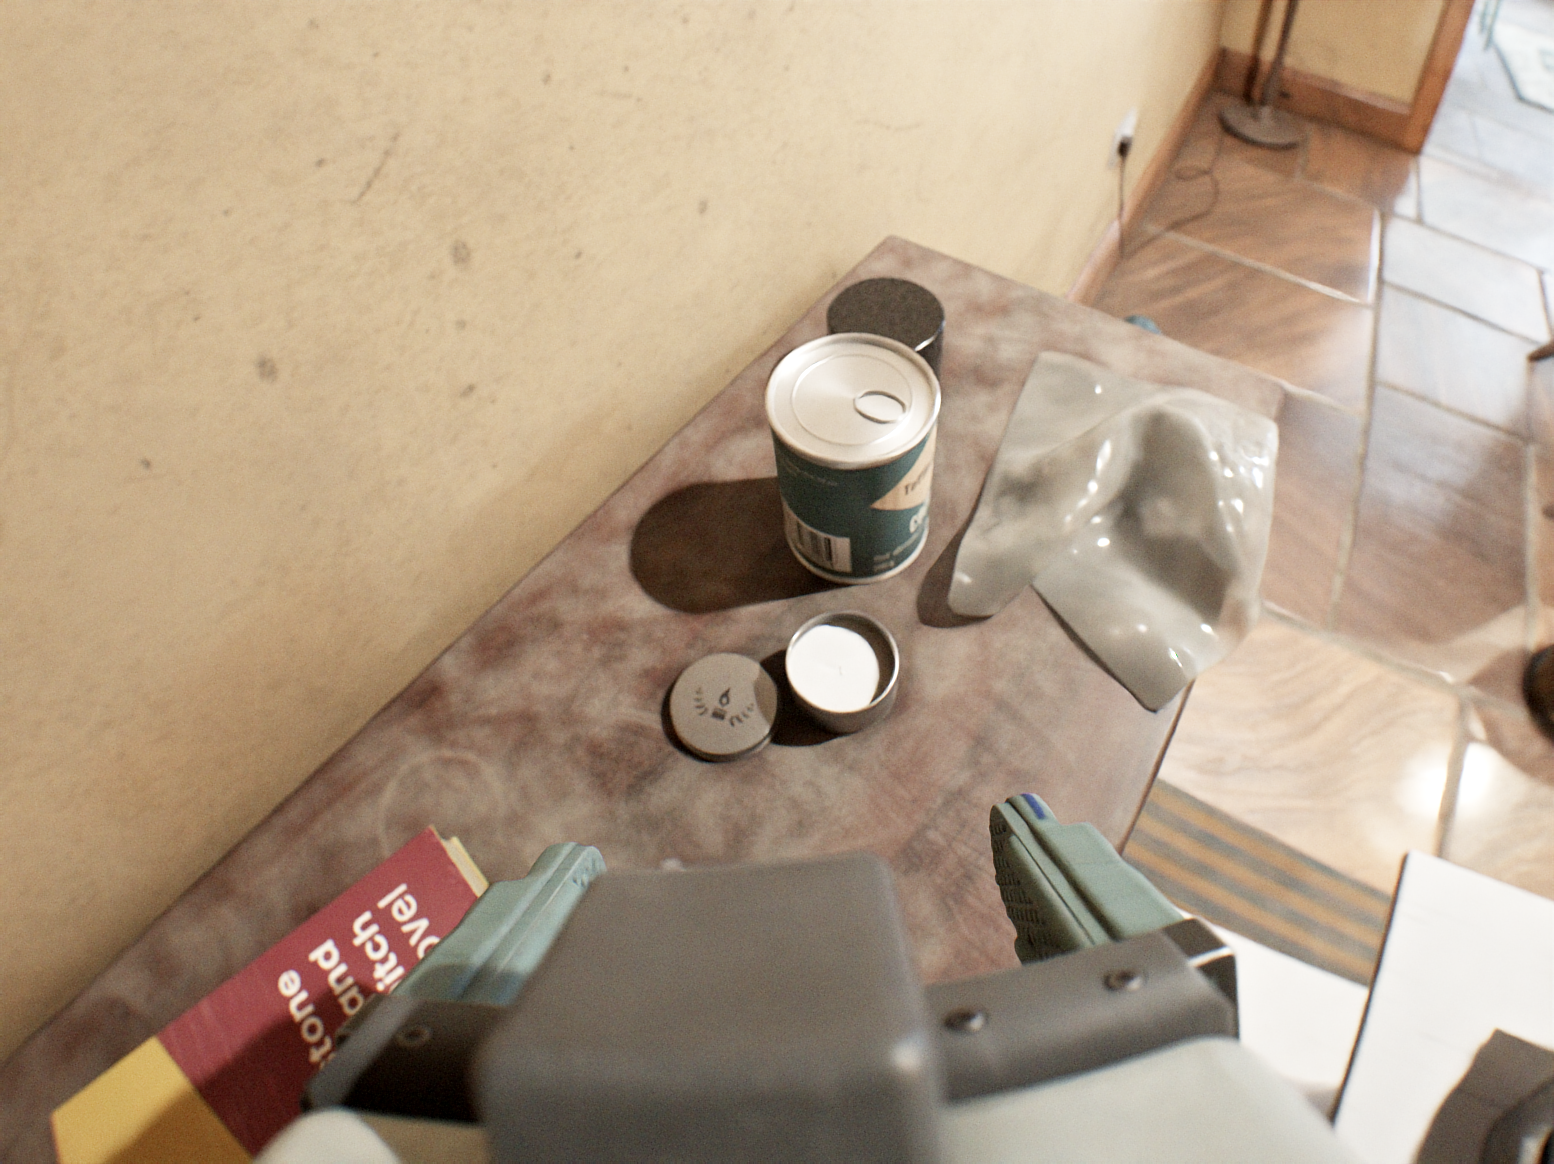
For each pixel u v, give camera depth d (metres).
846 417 0.346
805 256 0.593
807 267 0.601
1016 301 0.575
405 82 0.272
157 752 0.229
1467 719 0.893
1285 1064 0.560
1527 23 3.924
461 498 0.368
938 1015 0.057
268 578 0.273
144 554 0.218
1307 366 1.566
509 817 0.285
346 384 0.290
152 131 0.191
